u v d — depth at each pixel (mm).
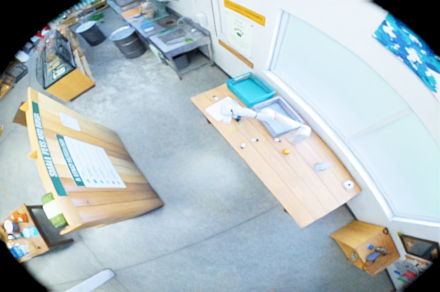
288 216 2694
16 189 2934
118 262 2615
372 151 2819
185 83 3164
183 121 3026
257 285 2478
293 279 2472
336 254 2523
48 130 1316
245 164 2863
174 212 2767
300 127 1767
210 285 2506
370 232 1969
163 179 2866
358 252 1798
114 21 3783
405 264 1576
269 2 1025
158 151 2950
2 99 3543
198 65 3014
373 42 723
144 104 3119
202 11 1847
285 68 3162
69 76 2597
